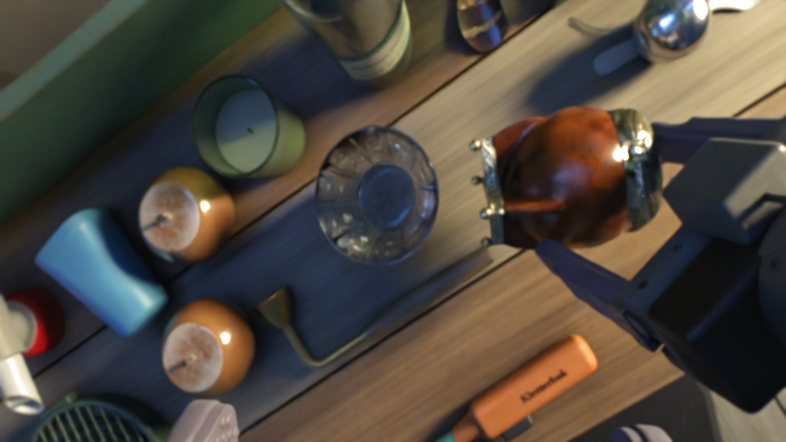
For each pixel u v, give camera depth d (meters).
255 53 0.483
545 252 0.329
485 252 0.445
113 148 0.507
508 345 0.464
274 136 0.432
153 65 0.435
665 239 0.441
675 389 1.024
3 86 0.797
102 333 0.519
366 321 0.481
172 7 0.382
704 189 0.208
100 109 0.446
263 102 0.431
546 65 0.447
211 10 0.415
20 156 0.436
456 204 0.464
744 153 0.204
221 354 0.431
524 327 0.461
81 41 0.366
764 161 0.195
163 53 0.428
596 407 0.456
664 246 0.237
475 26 0.452
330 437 0.492
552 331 0.458
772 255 0.188
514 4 0.449
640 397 0.451
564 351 0.435
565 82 0.446
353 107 0.472
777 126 0.234
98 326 0.519
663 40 0.384
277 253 0.490
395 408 0.481
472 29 0.451
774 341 0.200
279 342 0.494
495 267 0.473
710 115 0.431
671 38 0.381
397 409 0.481
